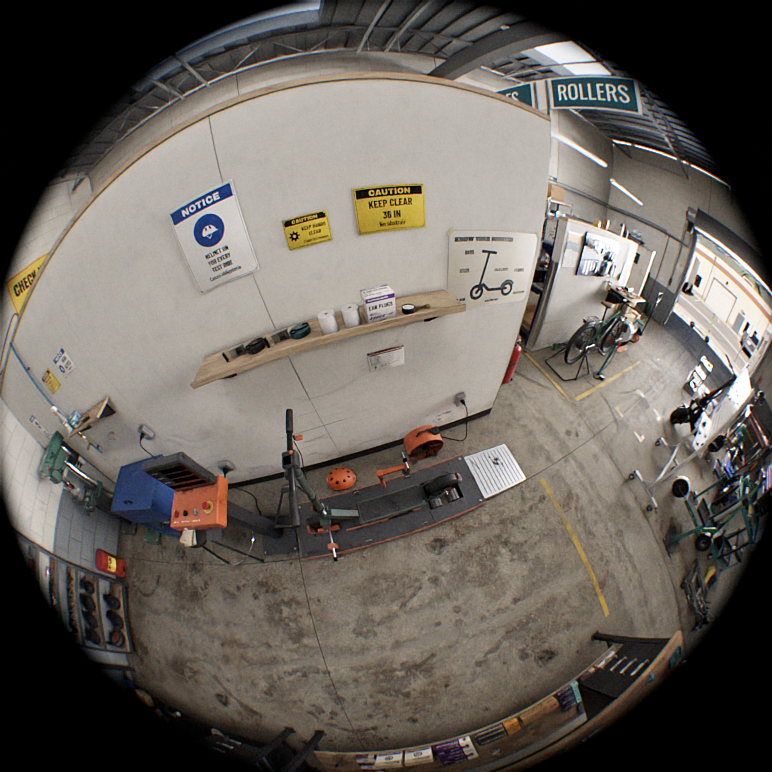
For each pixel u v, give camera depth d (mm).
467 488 1671
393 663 883
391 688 725
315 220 704
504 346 1557
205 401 1117
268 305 894
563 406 2170
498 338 1478
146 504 907
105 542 997
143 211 364
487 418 2202
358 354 1248
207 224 550
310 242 762
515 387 2431
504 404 2292
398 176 652
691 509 775
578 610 860
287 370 1175
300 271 839
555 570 1159
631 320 2700
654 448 1540
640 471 1446
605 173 2548
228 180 467
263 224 649
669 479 1232
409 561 1427
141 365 788
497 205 804
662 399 1930
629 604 662
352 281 944
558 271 1924
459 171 665
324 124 429
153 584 1033
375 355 1284
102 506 1074
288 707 507
